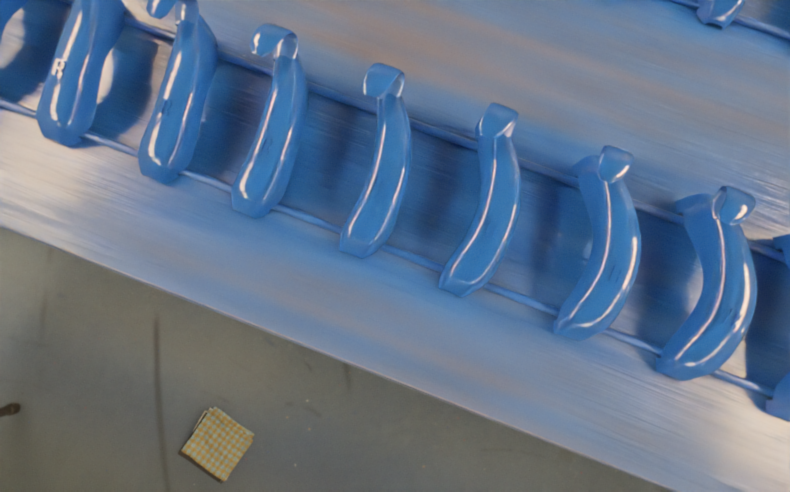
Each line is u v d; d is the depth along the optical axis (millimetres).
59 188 365
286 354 1075
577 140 385
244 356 1072
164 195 366
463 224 367
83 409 1038
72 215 361
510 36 405
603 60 402
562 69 399
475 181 375
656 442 335
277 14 404
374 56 397
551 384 342
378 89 325
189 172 363
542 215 370
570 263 362
